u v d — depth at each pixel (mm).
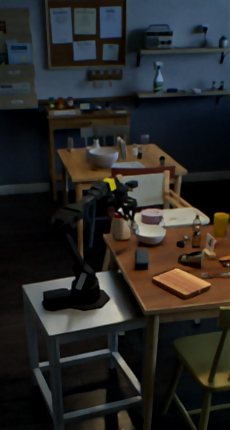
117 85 5200
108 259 3453
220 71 5320
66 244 2159
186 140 5639
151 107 5380
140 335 3270
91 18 4828
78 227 3720
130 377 2684
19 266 4104
